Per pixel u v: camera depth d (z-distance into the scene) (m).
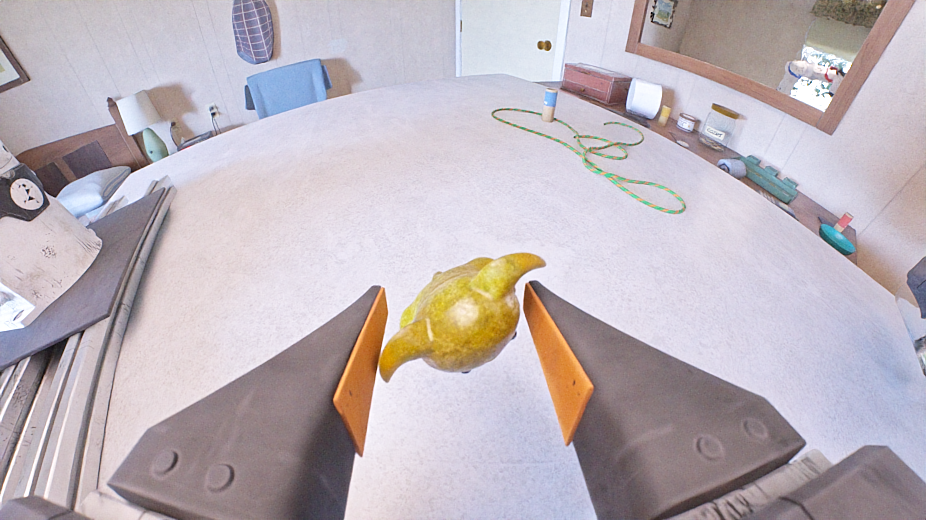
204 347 0.217
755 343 0.218
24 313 0.159
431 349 0.076
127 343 0.209
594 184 0.406
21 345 0.143
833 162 0.508
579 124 0.594
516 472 0.165
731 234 0.339
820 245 0.335
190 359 0.207
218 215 0.363
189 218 0.363
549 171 0.426
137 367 0.193
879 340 0.198
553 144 0.501
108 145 1.085
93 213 0.963
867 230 0.470
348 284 0.273
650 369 0.053
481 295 0.077
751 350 0.213
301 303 0.257
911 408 0.136
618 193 0.392
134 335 0.217
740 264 0.296
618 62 1.046
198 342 0.220
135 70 0.992
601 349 0.062
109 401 0.165
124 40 0.866
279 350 0.222
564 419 0.063
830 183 0.534
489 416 0.192
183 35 1.045
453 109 0.634
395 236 0.320
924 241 0.341
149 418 0.164
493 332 0.076
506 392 0.205
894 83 0.308
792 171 0.632
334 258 0.297
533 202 0.367
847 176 0.484
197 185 0.440
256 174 0.445
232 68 1.336
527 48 1.451
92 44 0.773
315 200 0.375
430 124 0.562
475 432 0.185
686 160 0.510
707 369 0.206
